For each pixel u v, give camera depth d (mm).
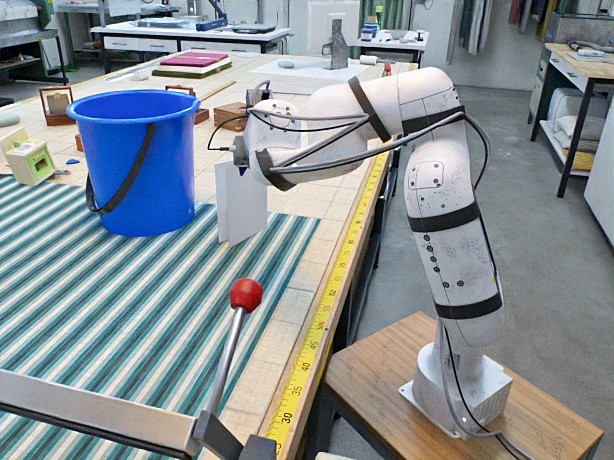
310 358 766
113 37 4832
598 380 1975
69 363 744
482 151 4465
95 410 468
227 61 2908
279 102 713
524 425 822
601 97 4132
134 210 1060
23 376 496
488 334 648
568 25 4399
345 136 664
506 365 2045
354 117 651
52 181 1363
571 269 2717
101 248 1047
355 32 2976
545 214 3330
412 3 6668
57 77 6518
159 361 752
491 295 625
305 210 1230
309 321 847
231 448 531
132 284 932
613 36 4268
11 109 2023
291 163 680
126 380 716
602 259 2818
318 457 641
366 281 2182
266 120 702
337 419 1786
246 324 835
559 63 4051
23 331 806
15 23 5860
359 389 888
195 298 897
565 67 3844
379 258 2784
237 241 1074
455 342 776
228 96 2280
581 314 2359
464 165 605
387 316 2322
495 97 6394
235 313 512
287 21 4996
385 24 6775
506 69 6772
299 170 633
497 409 825
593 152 3845
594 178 3217
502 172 4010
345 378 912
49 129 1787
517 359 2078
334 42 2857
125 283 934
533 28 6473
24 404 479
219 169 1008
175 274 965
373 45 4186
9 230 1108
